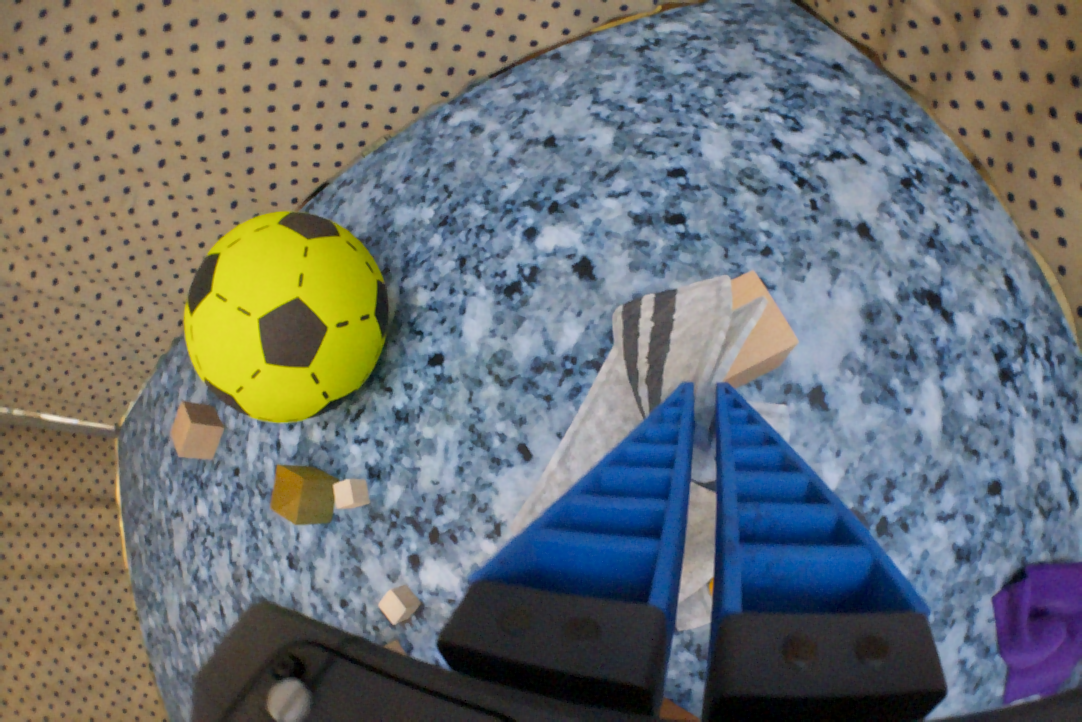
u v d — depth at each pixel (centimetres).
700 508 28.7
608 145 36.1
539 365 35.4
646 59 36.3
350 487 36.9
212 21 18.2
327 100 36.6
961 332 25.1
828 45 30.1
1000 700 19.5
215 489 48.3
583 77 38.3
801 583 5.6
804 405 29.0
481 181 39.9
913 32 20.2
